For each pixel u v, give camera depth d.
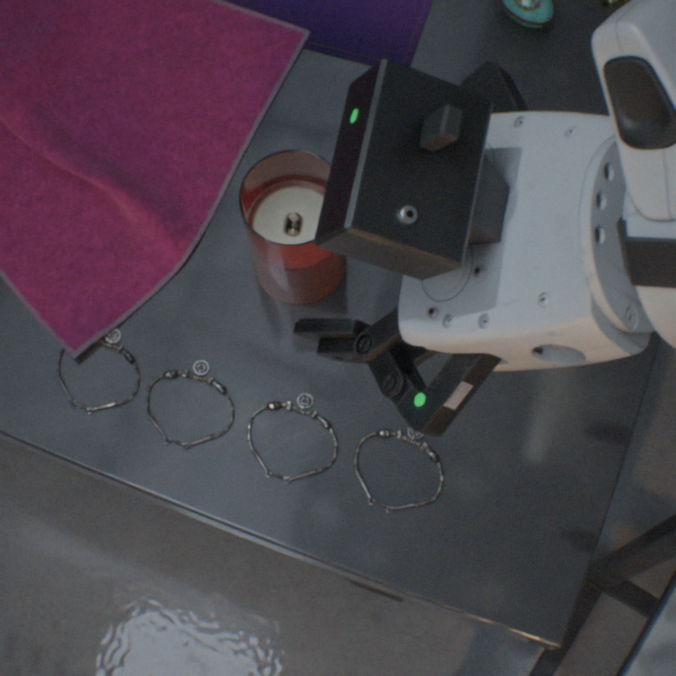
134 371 0.895
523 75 0.972
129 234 0.928
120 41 0.989
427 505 0.857
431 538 0.849
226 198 0.940
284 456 0.871
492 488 0.860
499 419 0.877
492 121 0.450
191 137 0.956
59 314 0.908
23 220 0.935
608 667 1.547
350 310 0.907
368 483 0.863
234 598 1.592
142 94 0.969
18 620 1.585
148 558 1.612
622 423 0.873
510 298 0.416
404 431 0.875
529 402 0.880
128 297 0.911
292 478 0.862
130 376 0.893
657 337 0.895
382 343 0.470
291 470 0.868
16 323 0.909
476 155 0.398
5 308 0.914
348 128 0.402
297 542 0.850
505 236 0.423
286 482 0.862
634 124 0.350
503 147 0.439
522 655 1.557
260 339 0.901
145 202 0.918
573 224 0.401
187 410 0.884
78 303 0.911
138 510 1.634
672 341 0.380
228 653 1.567
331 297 0.910
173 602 1.591
